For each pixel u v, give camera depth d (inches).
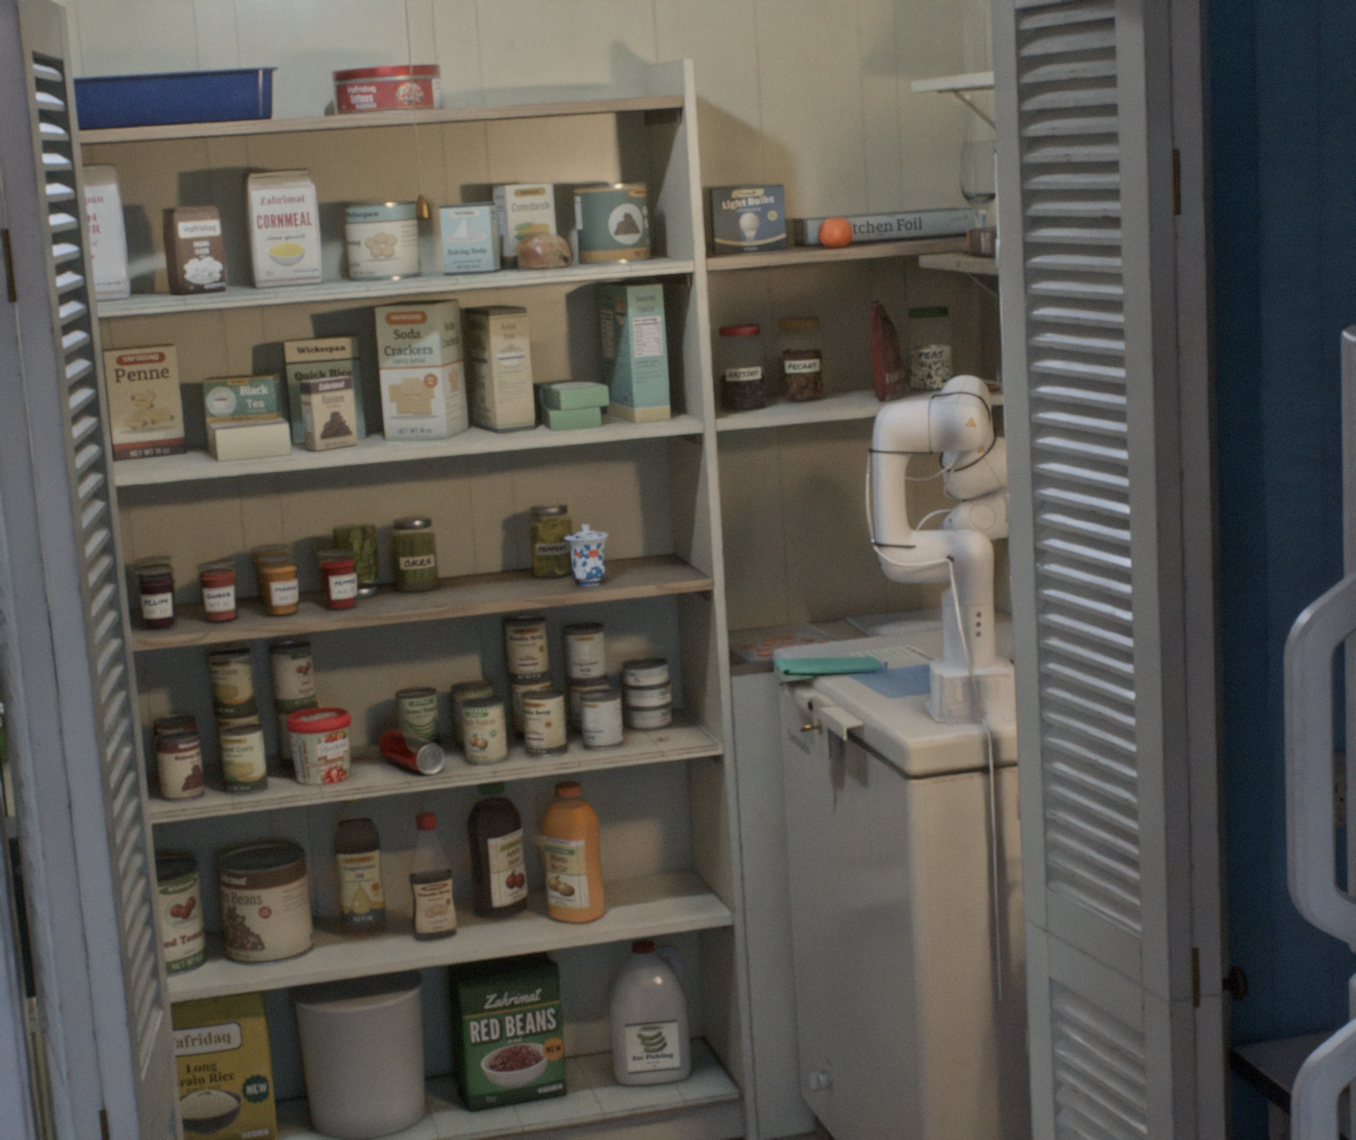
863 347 179.36
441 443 161.49
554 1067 173.91
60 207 85.70
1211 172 94.63
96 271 157.42
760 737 169.21
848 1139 161.08
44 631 78.92
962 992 142.93
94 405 87.21
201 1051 167.17
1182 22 84.85
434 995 179.50
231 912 166.42
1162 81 85.03
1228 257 95.88
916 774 140.20
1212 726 89.48
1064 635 96.27
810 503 180.33
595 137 172.12
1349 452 64.15
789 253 164.21
